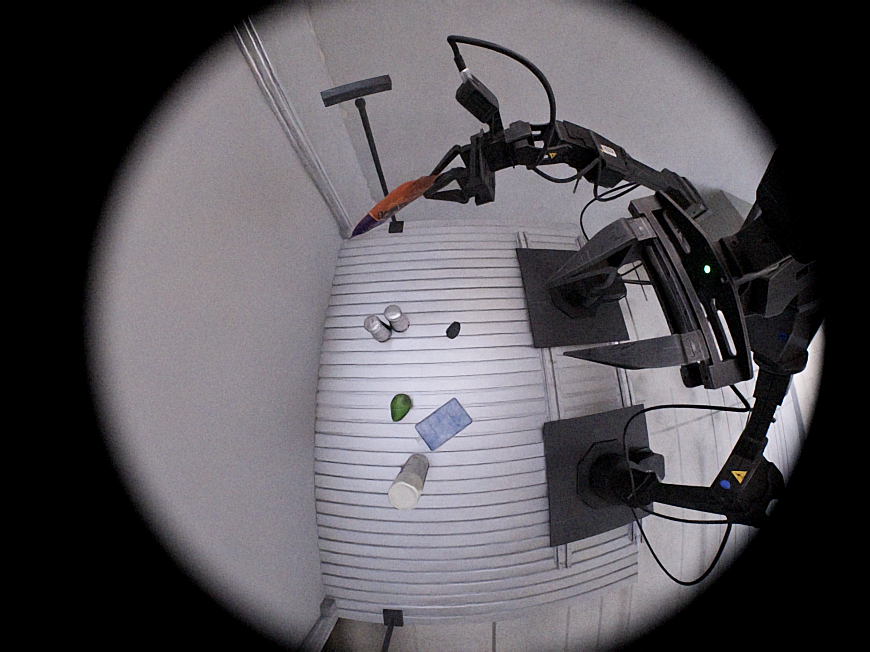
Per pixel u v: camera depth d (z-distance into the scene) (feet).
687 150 2.647
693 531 3.192
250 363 1.163
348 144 2.962
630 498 1.073
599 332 2.041
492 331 2.191
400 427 1.854
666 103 2.017
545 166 3.656
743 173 2.600
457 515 1.576
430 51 1.856
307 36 1.334
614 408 1.906
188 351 0.735
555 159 0.728
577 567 1.338
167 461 0.525
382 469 1.711
